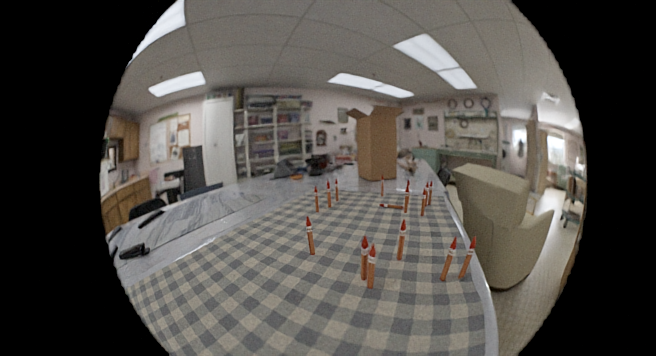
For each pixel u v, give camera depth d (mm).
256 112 3057
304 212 648
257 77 2421
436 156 4043
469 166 1052
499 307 527
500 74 1527
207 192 980
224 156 2591
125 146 856
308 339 164
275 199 825
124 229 215
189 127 2263
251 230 490
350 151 4169
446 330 144
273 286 269
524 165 3793
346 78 3081
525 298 412
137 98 772
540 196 2001
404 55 1945
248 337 143
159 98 1407
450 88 3036
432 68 2229
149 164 1745
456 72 2134
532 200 1951
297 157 3743
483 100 2821
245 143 2780
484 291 190
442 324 158
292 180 1267
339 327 189
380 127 1068
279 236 464
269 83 2852
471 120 3250
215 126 2384
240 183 1241
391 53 1935
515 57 831
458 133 3588
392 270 313
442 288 236
